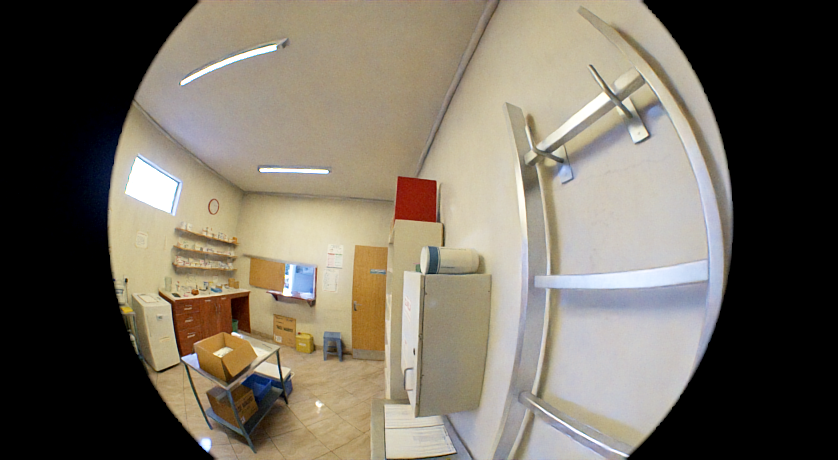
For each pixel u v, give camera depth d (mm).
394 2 560
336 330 2967
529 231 377
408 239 1165
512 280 529
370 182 2859
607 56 170
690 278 58
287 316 2813
